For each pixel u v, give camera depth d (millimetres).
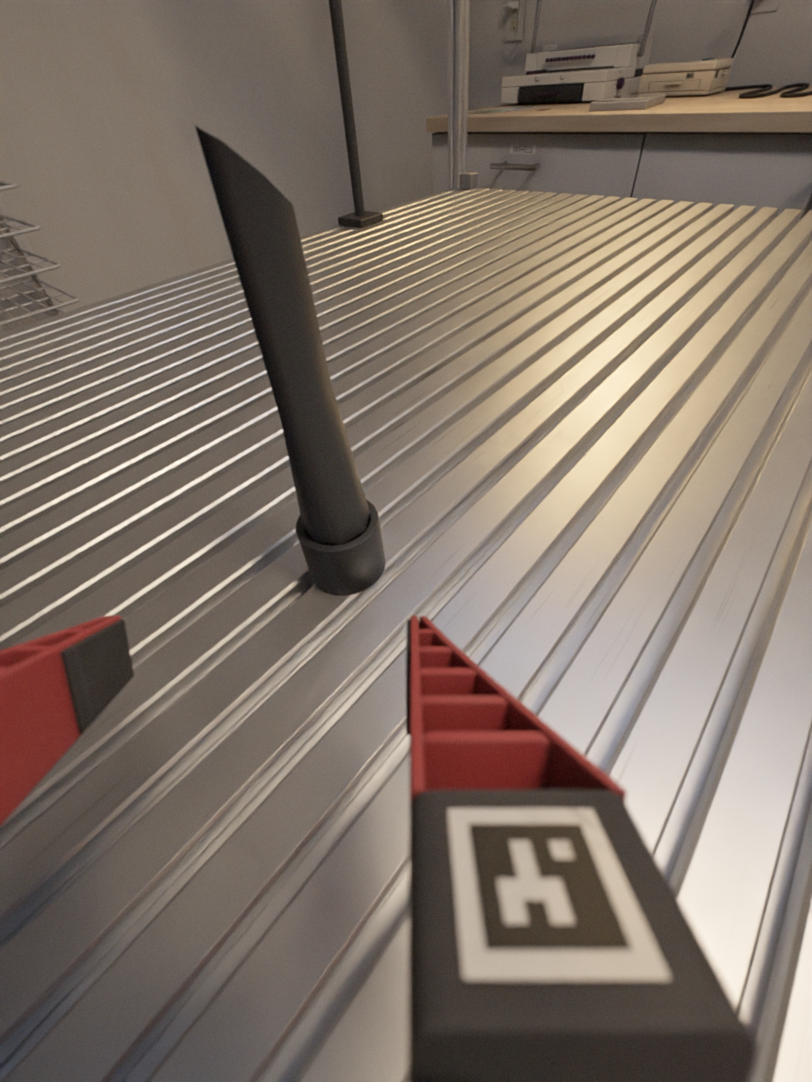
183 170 1211
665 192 1007
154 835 166
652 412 338
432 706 75
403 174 1723
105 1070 127
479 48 1666
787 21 1185
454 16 823
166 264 1279
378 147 1598
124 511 298
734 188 930
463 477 299
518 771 66
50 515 300
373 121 1541
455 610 227
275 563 257
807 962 132
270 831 165
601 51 1232
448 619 223
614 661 202
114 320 560
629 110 1004
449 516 283
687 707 186
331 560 218
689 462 313
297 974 138
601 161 1051
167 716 198
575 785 60
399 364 425
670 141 954
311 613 231
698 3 1267
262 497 298
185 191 1235
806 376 362
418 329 474
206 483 322
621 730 193
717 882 147
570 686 196
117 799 176
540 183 1161
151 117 1115
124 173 1124
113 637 113
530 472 298
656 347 410
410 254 673
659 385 364
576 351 415
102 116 1050
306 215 1515
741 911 141
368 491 295
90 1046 130
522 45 1578
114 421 381
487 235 712
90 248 1140
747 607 217
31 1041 140
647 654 217
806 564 232
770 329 421
